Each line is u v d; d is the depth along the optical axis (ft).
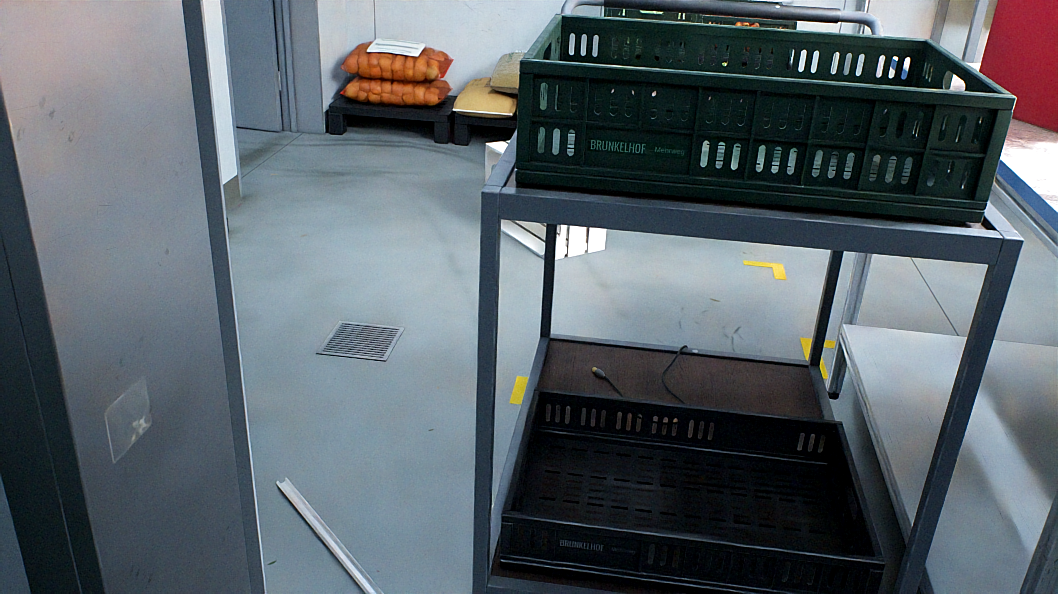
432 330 8.872
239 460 3.093
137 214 2.076
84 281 1.900
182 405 2.386
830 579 4.962
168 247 2.231
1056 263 11.172
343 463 6.893
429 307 9.317
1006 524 5.416
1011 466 5.955
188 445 2.443
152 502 2.280
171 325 2.285
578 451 5.928
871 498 6.801
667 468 5.805
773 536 5.261
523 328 8.996
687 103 4.992
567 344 7.308
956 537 5.289
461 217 11.660
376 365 8.223
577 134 3.885
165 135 2.163
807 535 5.282
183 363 2.368
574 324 9.124
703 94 3.740
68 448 1.934
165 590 2.396
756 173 3.851
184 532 2.471
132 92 2.006
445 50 15.290
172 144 2.200
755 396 6.720
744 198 3.871
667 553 4.783
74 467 1.955
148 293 2.159
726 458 5.933
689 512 5.421
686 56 4.886
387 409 7.585
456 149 14.323
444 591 5.747
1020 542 5.275
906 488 5.690
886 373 6.990
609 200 3.831
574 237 10.572
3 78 1.600
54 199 1.774
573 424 5.992
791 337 9.084
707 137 3.814
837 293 10.083
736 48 4.833
